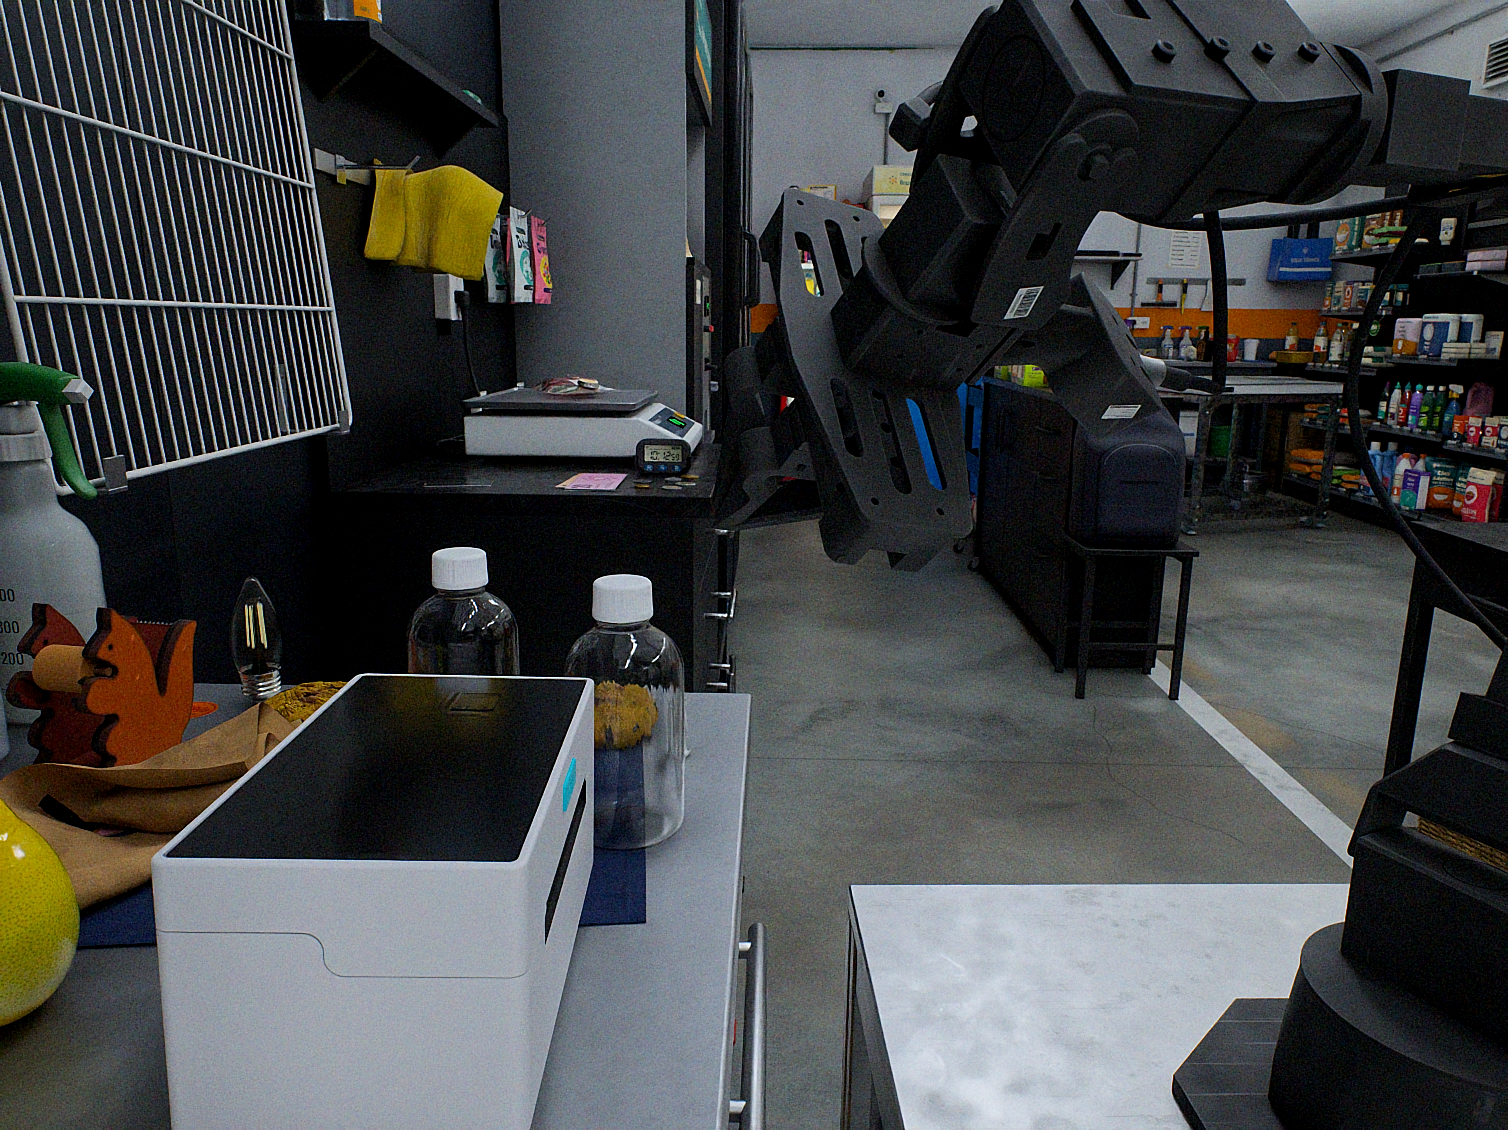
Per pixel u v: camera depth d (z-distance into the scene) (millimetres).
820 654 3487
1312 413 6699
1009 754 2690
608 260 2244
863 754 2679
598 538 1340
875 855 2170
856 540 328
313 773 378
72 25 864
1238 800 2442
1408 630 1799
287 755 393
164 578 1007
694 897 495
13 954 381
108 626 598
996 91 289
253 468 1176
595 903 487
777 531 5545
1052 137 271
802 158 7222
